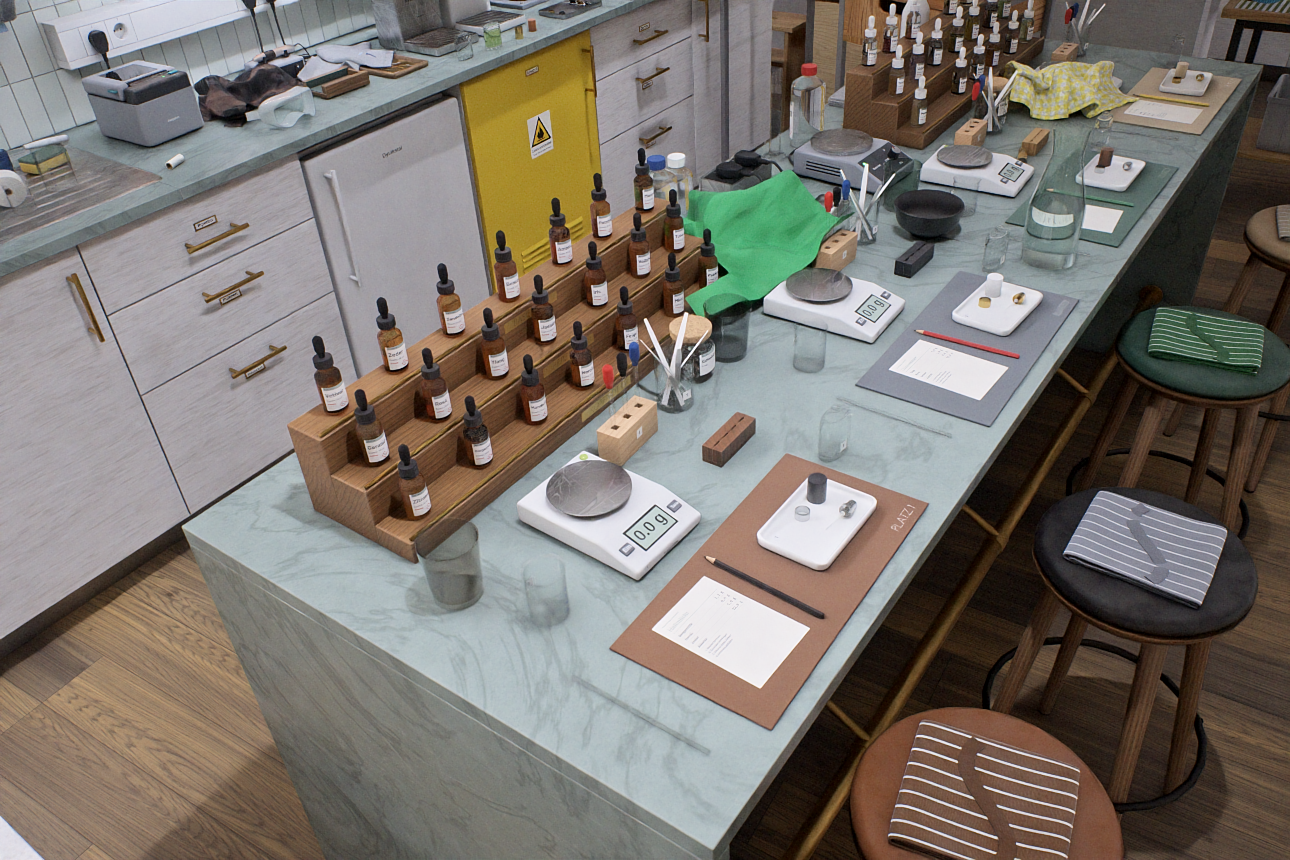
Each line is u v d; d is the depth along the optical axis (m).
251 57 3.057
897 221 1.944
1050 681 2.086
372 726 1.345
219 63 2.981
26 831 2.068
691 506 1.360
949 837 1.238
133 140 2.568
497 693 1.127
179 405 2.551
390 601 1.248
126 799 2.116
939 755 1.328
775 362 1.628
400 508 1.334
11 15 2.427
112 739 2.241
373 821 1.565
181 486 2.630
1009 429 1.464
